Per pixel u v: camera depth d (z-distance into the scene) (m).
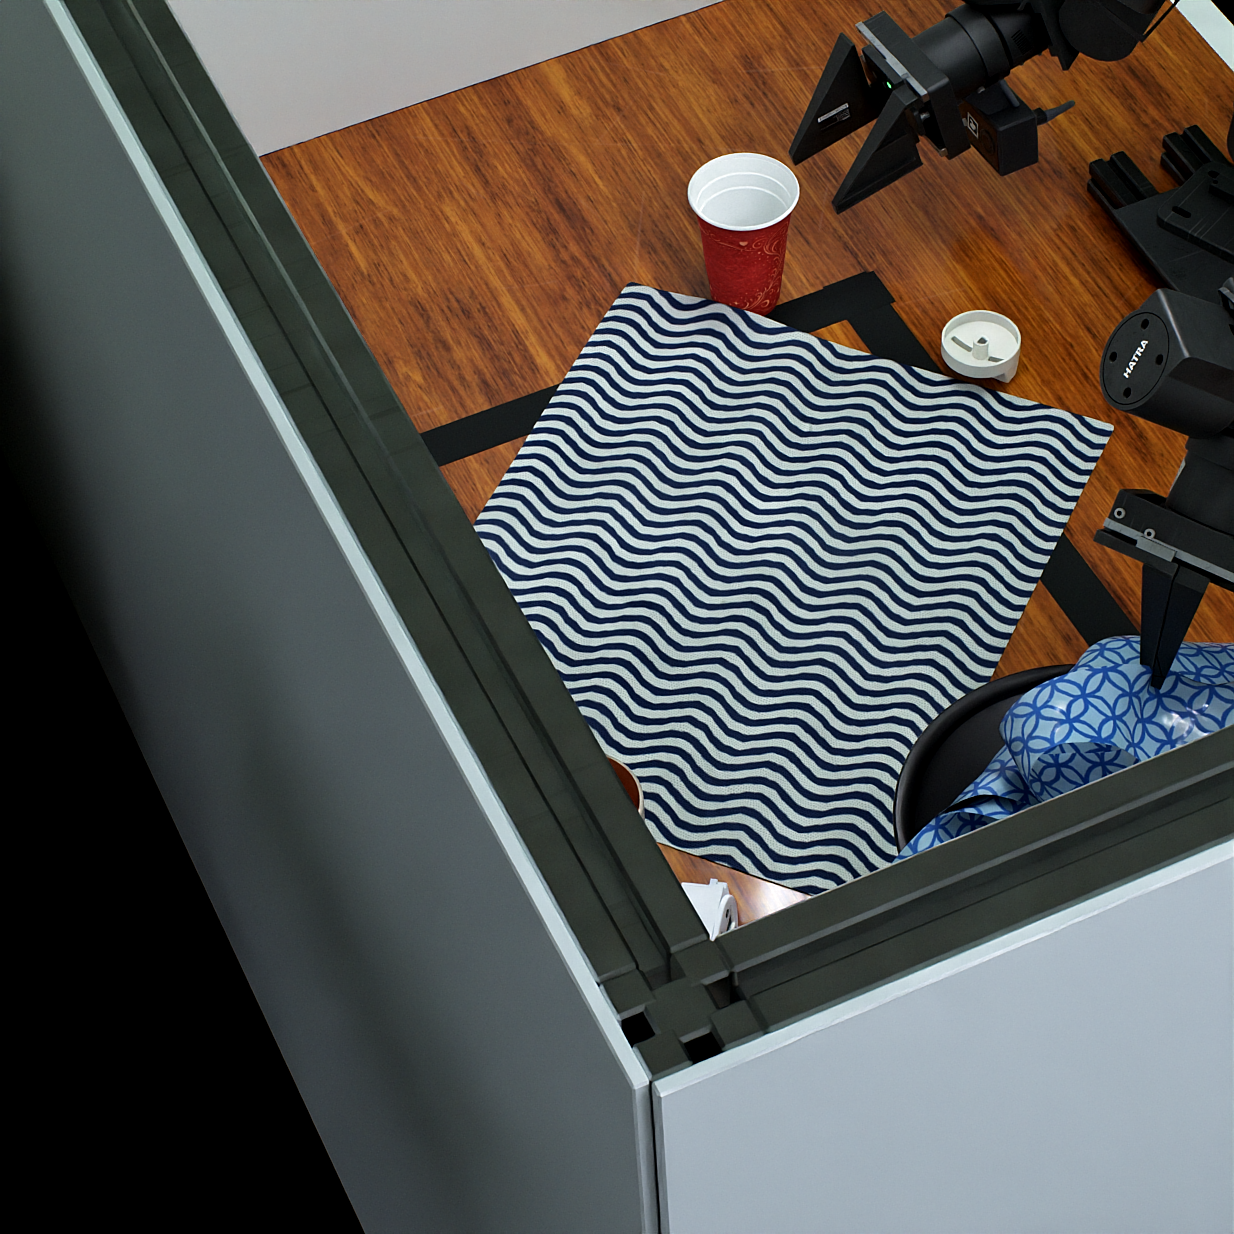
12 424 2.176
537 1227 1.275
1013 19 2.309
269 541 1.280
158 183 1.253
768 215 2.375
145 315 1.378
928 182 2.478
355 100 2.527
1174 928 1.054
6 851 3.021
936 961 1.015
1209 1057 1.137
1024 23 2.310
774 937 1.022
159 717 1.960
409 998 1.380
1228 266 2.358
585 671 2.190
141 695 2.016
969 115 2.393
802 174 2.489
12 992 2.923
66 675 2.793
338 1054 1.713
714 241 2.328
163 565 1.650
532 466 2.309
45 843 3.025
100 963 2.939
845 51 2.333
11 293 1.868
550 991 1.061
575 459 2.312
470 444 2.326
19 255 1.755
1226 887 1.049
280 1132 2.820
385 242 2.461
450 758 1.077
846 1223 1.108
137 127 1.273
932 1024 1.030
